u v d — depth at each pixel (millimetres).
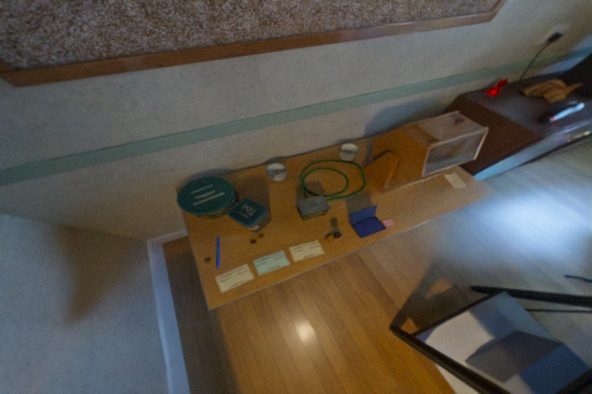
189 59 408
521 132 819
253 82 526
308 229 690
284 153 891
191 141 614
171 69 430
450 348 843
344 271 1228
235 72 485
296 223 703
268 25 411
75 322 652
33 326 555
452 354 831
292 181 814
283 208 738
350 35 485
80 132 482
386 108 859
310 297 1142
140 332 852
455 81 836
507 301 949
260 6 378
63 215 733
